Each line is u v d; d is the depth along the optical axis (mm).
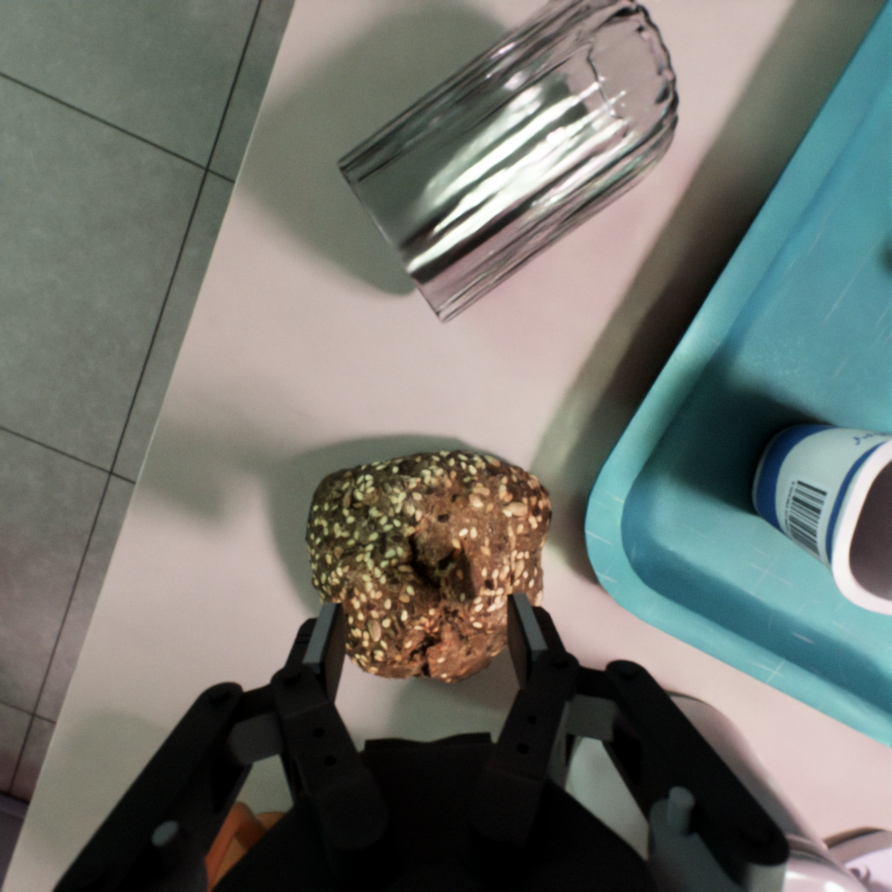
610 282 221
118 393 983
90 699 267
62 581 1065
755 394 225
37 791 280
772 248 196
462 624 213
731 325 203
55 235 926
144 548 249
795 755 267
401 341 227
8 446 1008
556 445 236
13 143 897
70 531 1042
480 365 229
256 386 233
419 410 233
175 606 256
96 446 1005
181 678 264
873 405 226
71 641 1093
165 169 901
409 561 206
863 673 246
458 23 202
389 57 205
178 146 893
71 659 1102
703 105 206
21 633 1091
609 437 234
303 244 220
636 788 131
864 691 239
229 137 888
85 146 896
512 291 222
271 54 861
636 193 213
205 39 859
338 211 217
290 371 231
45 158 901
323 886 93
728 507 236
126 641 260
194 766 118
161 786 113
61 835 285
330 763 114
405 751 122
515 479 220
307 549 232
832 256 213
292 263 221
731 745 230
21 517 1038
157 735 271
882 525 216
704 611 231
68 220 921
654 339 225
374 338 227
